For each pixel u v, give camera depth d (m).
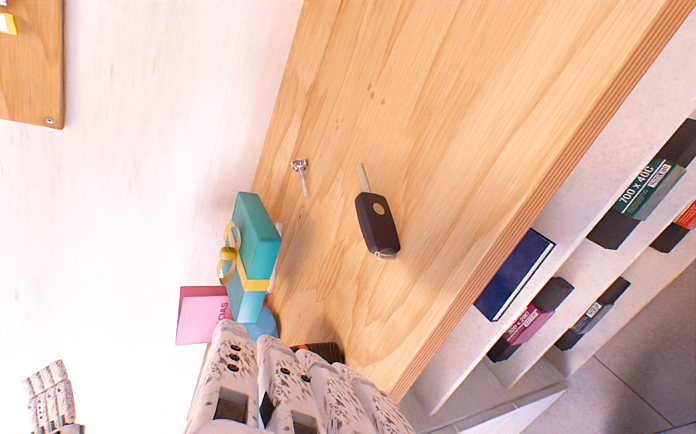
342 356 0.386
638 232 0.574
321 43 0.497
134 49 0.425
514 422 0.804
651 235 0.559
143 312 0.666
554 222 0.453
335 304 0.413
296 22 0.485
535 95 0.224
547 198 0.233
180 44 0.442
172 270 0.638
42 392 0.452
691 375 0.752
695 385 0.745
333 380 0.118
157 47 0.434
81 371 0.685
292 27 0.486
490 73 0.255
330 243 0.438
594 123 0.205
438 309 0.276
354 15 0.442
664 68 0.371
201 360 0.822
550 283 0.635
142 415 0.847
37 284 0.545
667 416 0.778
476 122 0.262
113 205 0.524
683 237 0.703
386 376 0.322
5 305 0.542
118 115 0.459
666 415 0.780
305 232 0.506
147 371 0.765
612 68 0.188
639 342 0.833
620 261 0.591
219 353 0.098
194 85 0.476
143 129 0.481
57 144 0.448
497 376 0.763
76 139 0.454
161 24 0.422
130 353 0.713
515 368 0.730
